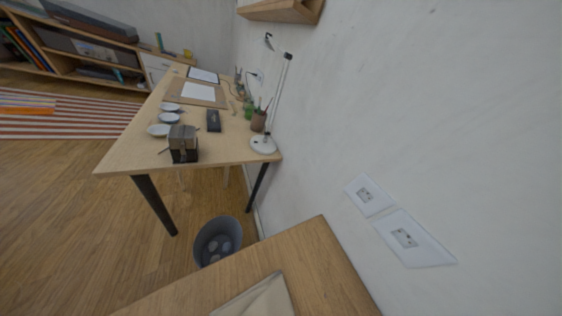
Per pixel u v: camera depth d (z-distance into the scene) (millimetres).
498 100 166
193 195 1018
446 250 201
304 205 498
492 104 169
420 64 220
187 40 1754
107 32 1255
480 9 177
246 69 1190
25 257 621
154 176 1029
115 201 842
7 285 570
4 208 707
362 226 309
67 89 1412
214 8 1659
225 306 213
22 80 1321
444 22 200
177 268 716
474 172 180
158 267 698
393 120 252
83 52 1297
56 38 1205
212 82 1052
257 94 943
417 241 223
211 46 1887
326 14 387
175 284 214
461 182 189
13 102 1122
